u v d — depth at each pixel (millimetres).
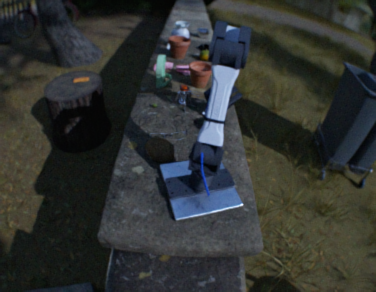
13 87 2312
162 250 565
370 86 1426
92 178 1522
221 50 511
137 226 582
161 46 1522
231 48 507
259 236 593
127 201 635
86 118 1581
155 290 521
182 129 889
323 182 1608
